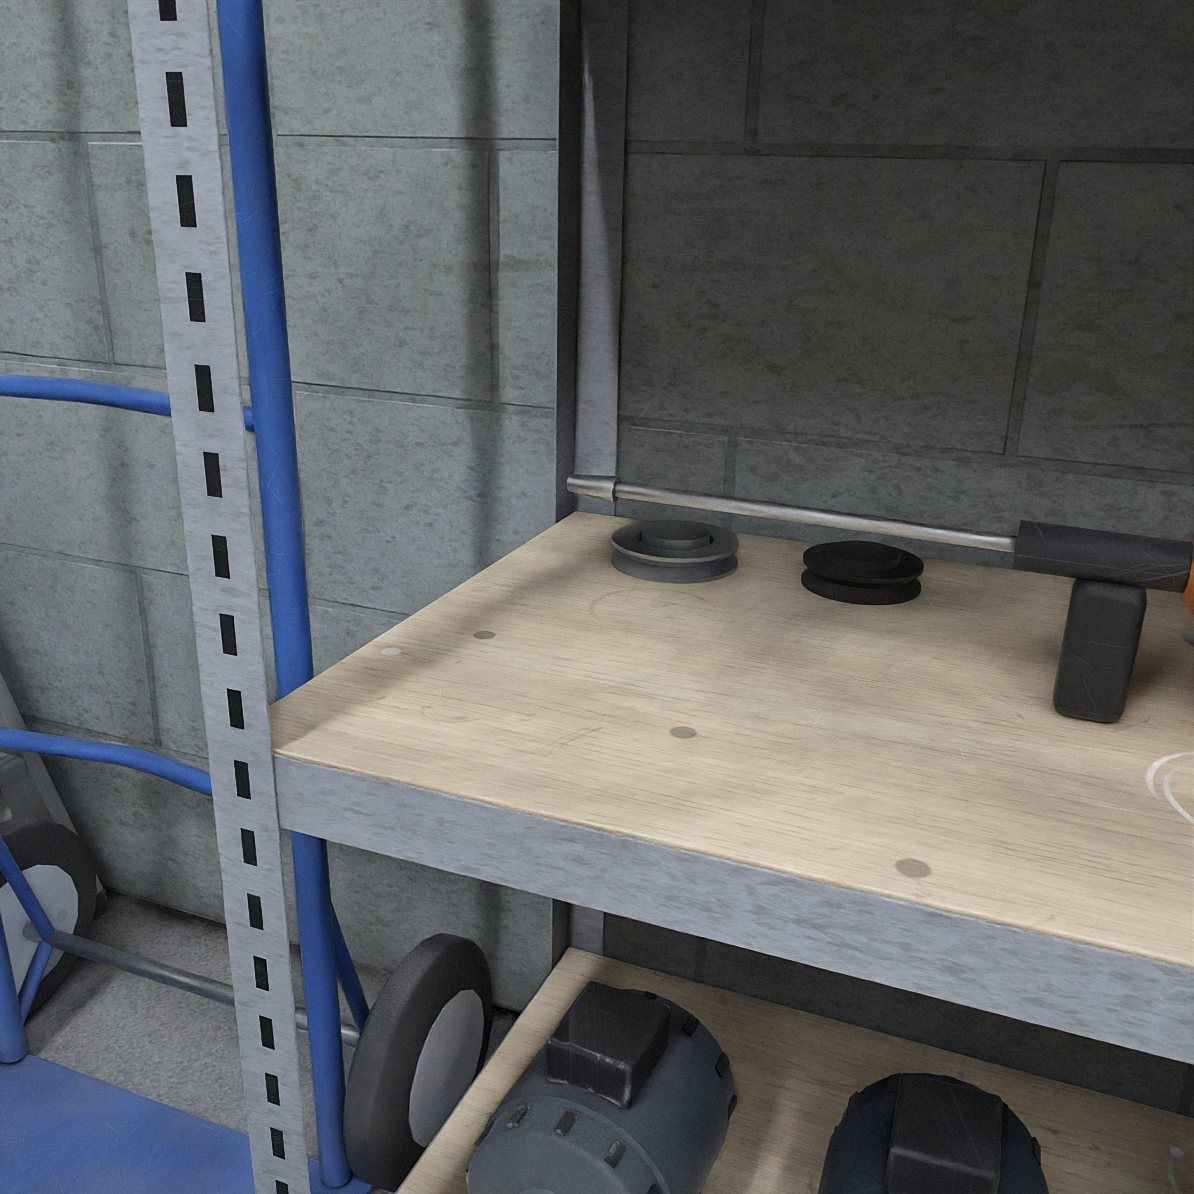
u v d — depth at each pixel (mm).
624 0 821
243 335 1037
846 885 472
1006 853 493
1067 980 446
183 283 494
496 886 1129
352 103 927
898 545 875
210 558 537
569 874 520
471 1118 909
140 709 1237
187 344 504
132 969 1063
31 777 1247
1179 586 573
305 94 940
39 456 1176
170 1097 1056
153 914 1308
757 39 800
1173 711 626
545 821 516
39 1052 1105
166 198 484
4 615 1271
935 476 848
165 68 465
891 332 828
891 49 771
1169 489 792
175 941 1264
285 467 740
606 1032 752
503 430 969
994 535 607
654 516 942
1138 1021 440
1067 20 729
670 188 854
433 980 923
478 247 926
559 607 753
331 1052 906
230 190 995
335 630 1104
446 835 540
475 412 974
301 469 1059
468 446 987
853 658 684
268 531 755
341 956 908
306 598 782
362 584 1075
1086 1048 948
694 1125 765
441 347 966
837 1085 949
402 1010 893
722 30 807
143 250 1048
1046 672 671
